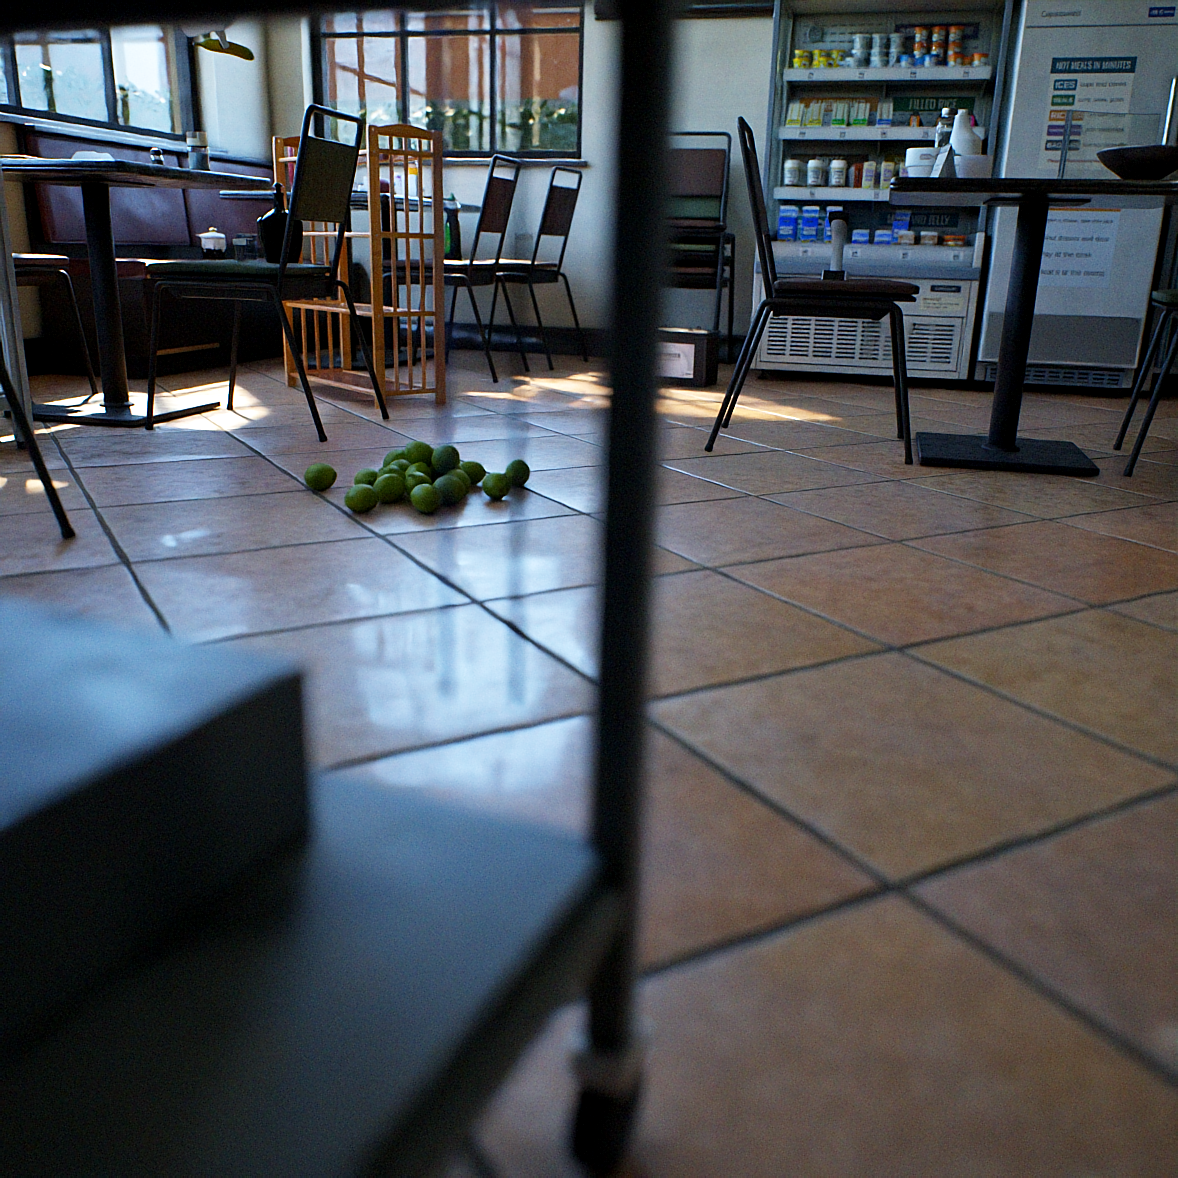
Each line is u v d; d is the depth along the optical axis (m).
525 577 1.842
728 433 3.366
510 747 1.216
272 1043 0.447
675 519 2.270
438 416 3.540
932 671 1.474
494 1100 0.467
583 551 2.010
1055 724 1.316
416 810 0.634
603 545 0.548
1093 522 2.344
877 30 4.787
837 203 5.024
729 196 5.275
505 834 0.610
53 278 3.566
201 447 2.906
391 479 2.321
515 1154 0.671
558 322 5.657
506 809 1.082
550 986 0.513
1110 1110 0.719
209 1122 0.406
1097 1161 0.678
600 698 0.572
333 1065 0.436
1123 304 4.343
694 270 4.849
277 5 0.543
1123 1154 0.684
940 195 2.744
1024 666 1.502
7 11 0.610
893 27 4.765
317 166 2.965
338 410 3.610
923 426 3.614
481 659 1.472
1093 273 4.339
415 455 2.426
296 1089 0.423
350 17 0.543
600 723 0.576
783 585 1.838
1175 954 0.884
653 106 0.482
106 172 2.806
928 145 4.863
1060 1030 0.792
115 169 2.795
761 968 0.852
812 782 1.154
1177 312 2.998
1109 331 4.382
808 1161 0.672
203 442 2.978
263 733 0.555
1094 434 3.545
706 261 4.889
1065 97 4.195
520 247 0.583
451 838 0.605
